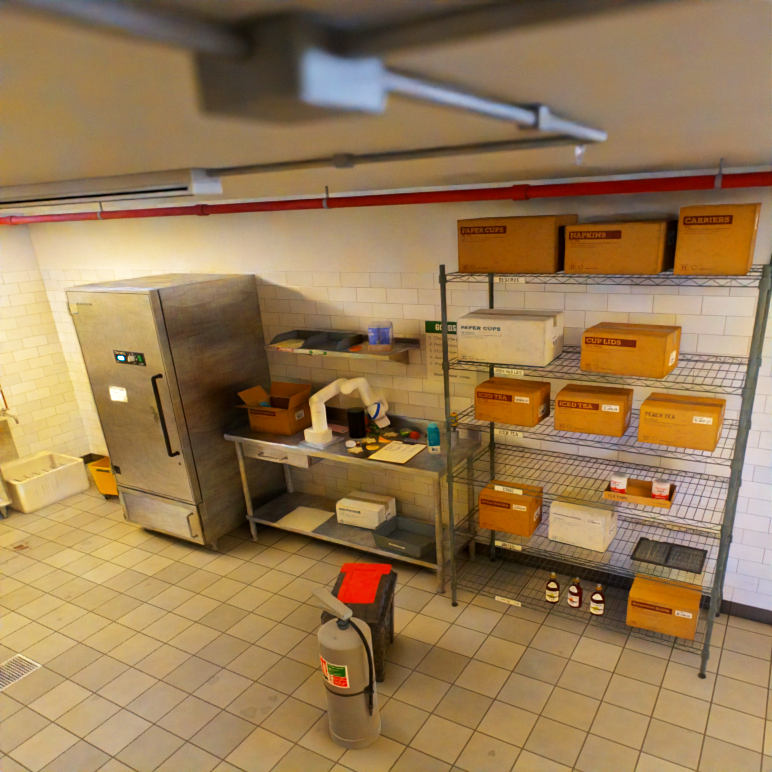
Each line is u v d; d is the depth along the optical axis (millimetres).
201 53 327
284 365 4176
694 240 2301
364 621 2732
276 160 1242
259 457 3870
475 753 2517
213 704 2832
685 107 762
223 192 2727
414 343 3602
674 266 2367
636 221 2558
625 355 2527
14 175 1313
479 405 2990
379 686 2894
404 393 3778
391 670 2991
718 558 2611
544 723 2646
